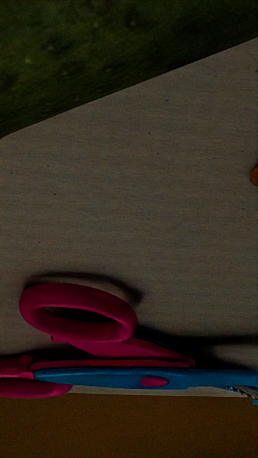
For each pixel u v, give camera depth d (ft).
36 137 0.643
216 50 0.345
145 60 0.335
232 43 0.341
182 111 0.615
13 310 0.907
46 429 1.316
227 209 0.733
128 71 0.342
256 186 0.701
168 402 1.206
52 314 0.886
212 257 0.807
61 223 0.751
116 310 0.835
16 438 1.359
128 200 0.720
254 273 0.836
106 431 1.327
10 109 0.358
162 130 0.635
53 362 0.976
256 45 0.552
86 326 0.897
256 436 1.369
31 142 0.648
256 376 0.943
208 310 0.909
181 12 0.306
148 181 0.695
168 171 0.683
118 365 0.957
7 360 1.009
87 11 0.304
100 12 0.304
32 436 1.349
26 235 0.769
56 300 0.817
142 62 0.336
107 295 0.834
